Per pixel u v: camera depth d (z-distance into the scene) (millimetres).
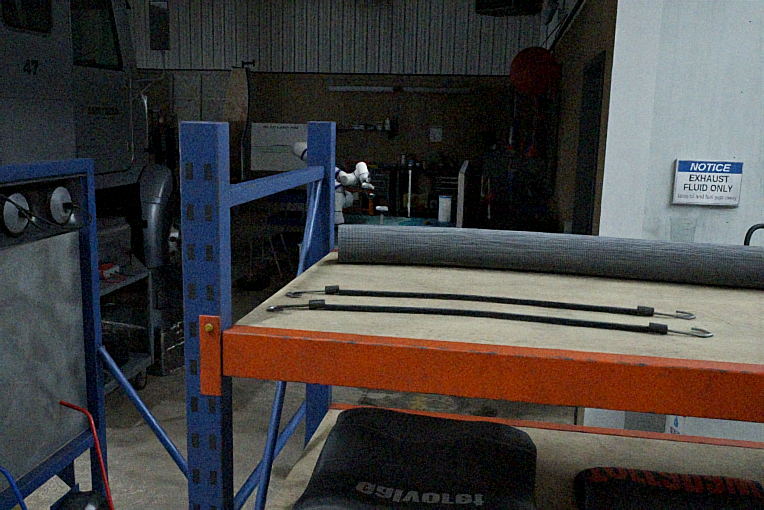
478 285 1205
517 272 1317
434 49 13066
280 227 11901
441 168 13185
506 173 8614
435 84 13153
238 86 8720
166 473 3689
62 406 2238
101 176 5915
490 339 909
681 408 829
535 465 1183
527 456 1184
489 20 12817
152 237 6431
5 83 4493
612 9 3539
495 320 996
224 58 13742
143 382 4778
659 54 3378
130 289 7494
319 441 1382
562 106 6409
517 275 1291
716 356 864
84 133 5643
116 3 6001
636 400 837
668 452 1372
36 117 4807
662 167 3463
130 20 13944
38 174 1997
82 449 2289
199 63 13859
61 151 5098
